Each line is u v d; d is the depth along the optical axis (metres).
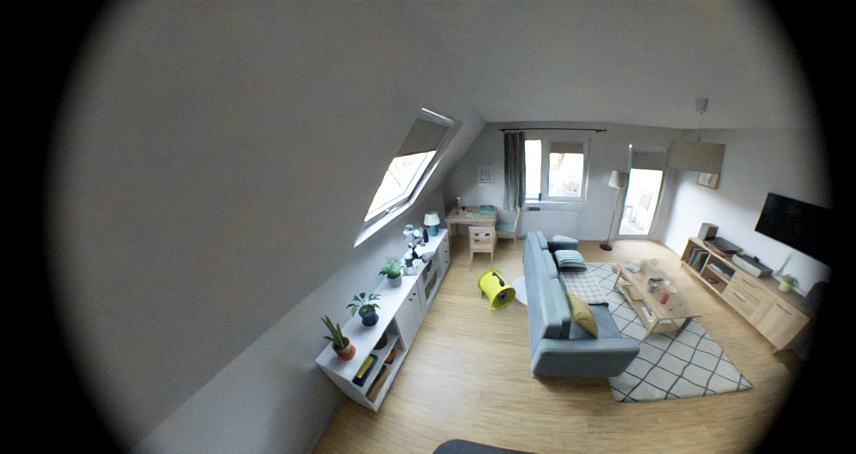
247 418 0.557
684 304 1.146
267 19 0.178
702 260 1.604
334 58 0.344
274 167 0.401
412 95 0.757
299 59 0.279
